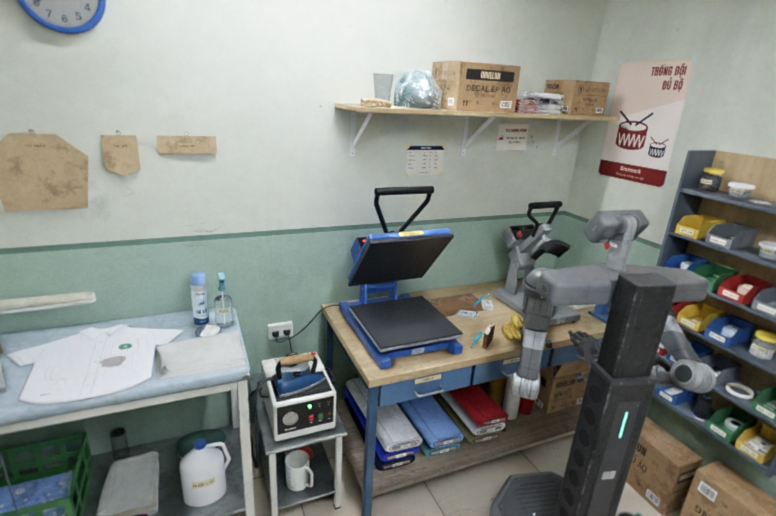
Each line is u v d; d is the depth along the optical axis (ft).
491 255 8.837
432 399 8.093
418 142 7.424
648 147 7.419
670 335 4.853
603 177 8.279
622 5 7.630
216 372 5.403
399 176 7.497
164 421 7.331
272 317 7.457
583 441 5.016
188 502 6.169
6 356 5.472
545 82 7.988
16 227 5.673
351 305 7.342
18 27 5.055
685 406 6.817
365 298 7.246
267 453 5.996
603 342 4.741
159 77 5.729
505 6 7.218
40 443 6.267
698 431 7.072
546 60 7.846
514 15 7.330
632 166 7.715
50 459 6.409
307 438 6.276
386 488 6.633
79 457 6.050
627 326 4.398
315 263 7.432
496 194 8.392
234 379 5.441
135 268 6.379
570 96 7.341
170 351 5.680
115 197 5.987
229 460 6.324
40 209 5.661
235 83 6.087
